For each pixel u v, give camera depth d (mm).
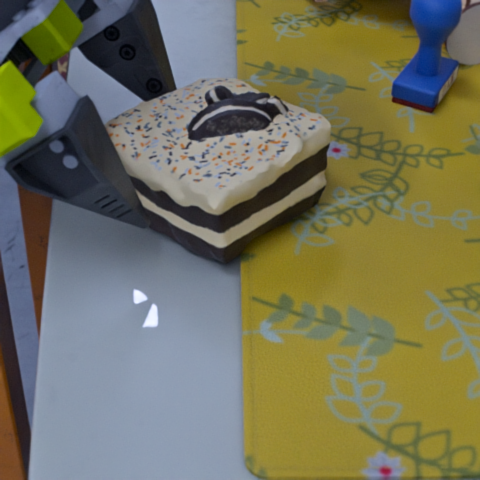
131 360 372
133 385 362
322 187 435
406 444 341
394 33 588
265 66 549
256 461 333
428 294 403
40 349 375
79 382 362
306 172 422
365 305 397
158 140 416
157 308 395
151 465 333
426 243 430
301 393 359
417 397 359
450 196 458
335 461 334
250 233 410
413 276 412
